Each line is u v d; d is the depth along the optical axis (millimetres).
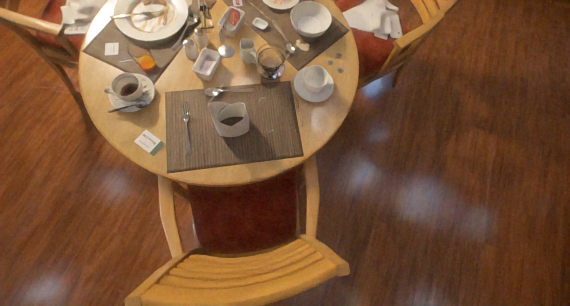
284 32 1134
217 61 1015
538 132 1936
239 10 1092
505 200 1754
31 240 1463
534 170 1838
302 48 1116
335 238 1594
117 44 1051
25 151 1607
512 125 1936
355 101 1894
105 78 1004
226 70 1056
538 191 1792
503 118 1949
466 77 2036
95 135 1671
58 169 1590
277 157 961
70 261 1447
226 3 1157
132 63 1032
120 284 1432
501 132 1911
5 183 1542
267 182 1175
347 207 1657
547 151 1893
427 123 1886
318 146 988
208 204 1128
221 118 976
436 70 2034
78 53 1278
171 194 958
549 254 1667
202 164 932
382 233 1625
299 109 1029
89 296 1404
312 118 1021
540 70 2114
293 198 1181
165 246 1507
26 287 1394
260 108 1016
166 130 960
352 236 1606
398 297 1522
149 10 1106
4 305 1363
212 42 1091
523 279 1607
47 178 1569
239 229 1106
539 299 1579
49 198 1536
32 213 1505
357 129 1828
